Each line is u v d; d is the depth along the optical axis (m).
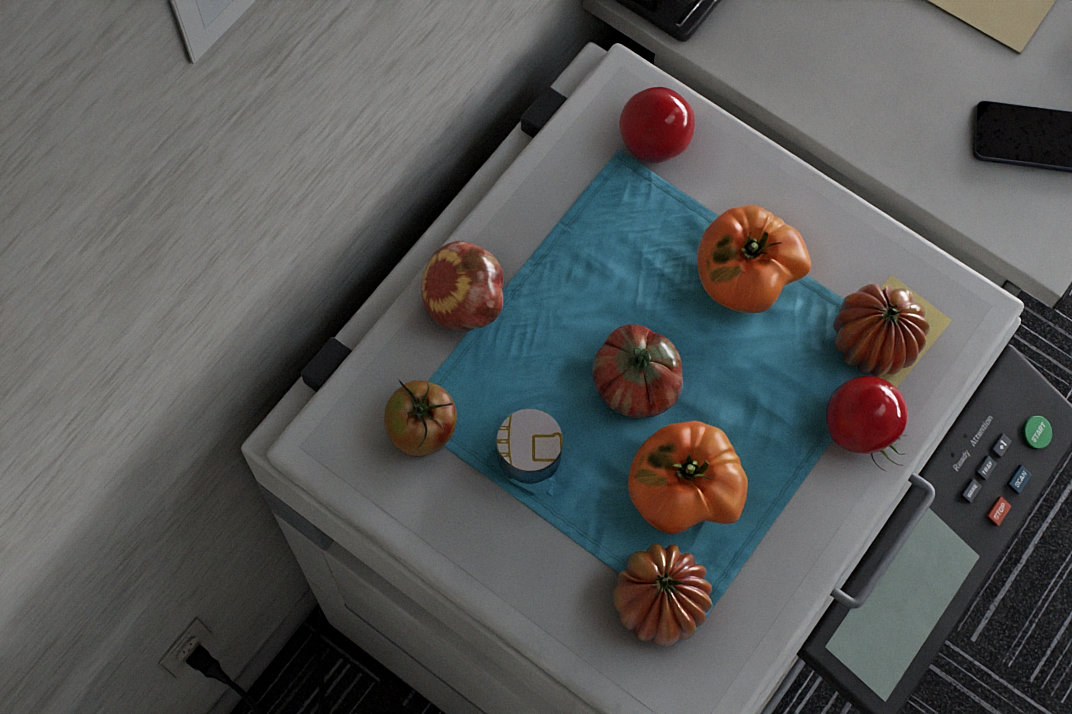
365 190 1.515
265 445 1.491
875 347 1.437
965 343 1.503
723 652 1.387
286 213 1.384
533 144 1.576
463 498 1.435
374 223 1.592
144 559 1.607
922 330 1.454
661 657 1.385
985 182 1.635
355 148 1.430
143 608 1.697
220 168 1.220
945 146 1.650
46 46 0.928
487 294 1.436
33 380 1.166
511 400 1.471
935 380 1.488
